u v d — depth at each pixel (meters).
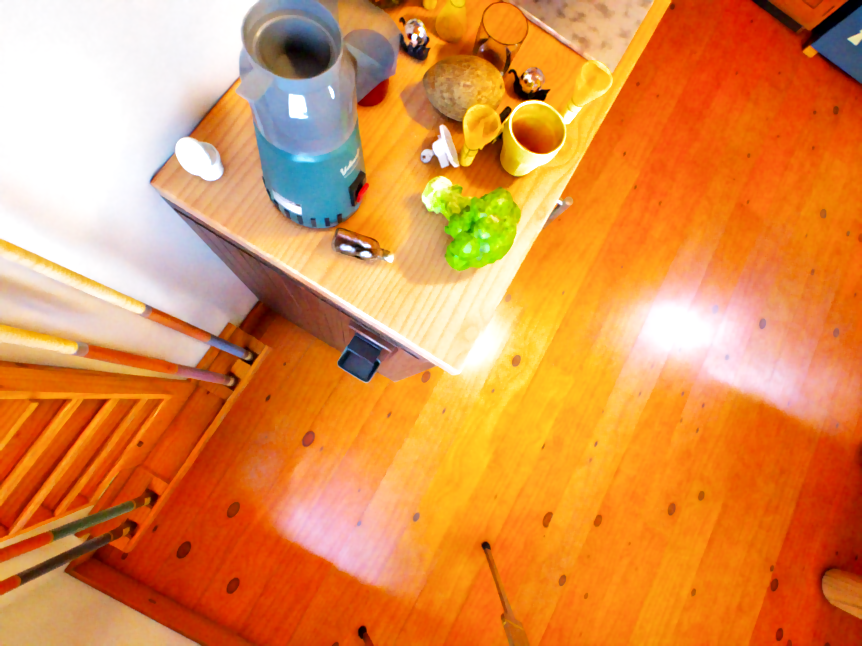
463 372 1.655
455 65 0.686
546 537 1.616
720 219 1.978
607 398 1.745
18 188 0.487
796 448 1.867
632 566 1.658
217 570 1.408
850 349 1.999
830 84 2.232
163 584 1.375
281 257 0.683
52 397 0.604
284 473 1.488
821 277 2.032
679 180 1.971
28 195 0.502
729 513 1.764
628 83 2.002
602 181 1.896
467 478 1.597
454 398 1.633
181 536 1.404
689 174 1.986
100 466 0.943
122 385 0.829
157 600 1.330
